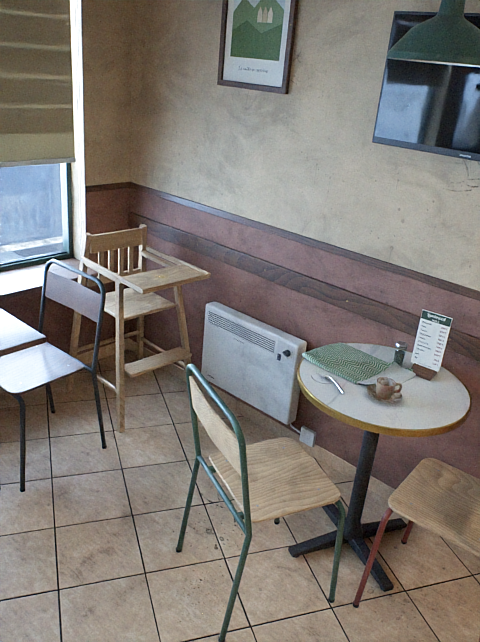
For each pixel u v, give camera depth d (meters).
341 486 2.704
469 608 2.145
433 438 2.407
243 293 2.937
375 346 2.353
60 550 2.225
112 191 3.256
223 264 2.982
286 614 2.054
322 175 2.459
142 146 3.182
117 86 3.062
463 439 2.317
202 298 3.153
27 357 2.618
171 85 2.922
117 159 3.212
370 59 2.194
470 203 2.075
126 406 3.150
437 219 2.171
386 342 2.446
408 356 2.296
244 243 2.849
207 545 2.310
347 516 2.345
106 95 3.032
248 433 3.021
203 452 2.845
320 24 2.296
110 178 3.220
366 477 2.238
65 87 2.879
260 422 3.079
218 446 1.802
